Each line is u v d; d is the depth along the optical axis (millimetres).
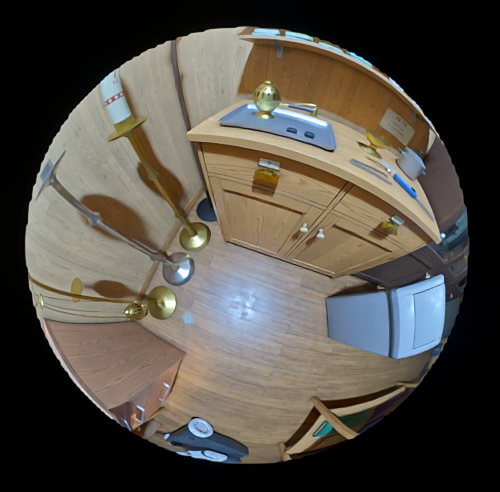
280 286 1038
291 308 974
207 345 850
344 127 438
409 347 253
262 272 1077
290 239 730
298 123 374
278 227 684
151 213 827
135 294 861
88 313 449
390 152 421
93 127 228
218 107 591
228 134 316
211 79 424
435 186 252
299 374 769
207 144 366
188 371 756
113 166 440
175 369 659
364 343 516
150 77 278
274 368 794
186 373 747
